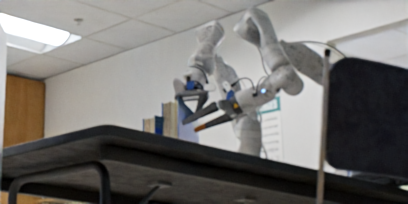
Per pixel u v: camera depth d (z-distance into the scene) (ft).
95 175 8.185
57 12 22.201
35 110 27.524
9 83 27.123
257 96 8.910
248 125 11.142
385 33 23.110
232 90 9.200
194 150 7.036
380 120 5.413
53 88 27.639
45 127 27.564
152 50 24.194
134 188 8.869
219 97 21.806
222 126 21.529
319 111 19.300
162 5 21.534
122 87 24.915
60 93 27.281
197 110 9.804
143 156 7.012
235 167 7.616
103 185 7.091
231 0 21.100
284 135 19.943
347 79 5.342
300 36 20.143
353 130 5.311
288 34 20.439
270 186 7.978
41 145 7.062
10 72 27.501
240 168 7.656
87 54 25.508
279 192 8.077
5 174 8.255
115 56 25.452
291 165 7.825
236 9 21.675
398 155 5.457
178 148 6.924
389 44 23.966
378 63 5.455
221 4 21.372
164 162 7.153
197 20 22.513
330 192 8.563
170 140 6.881
